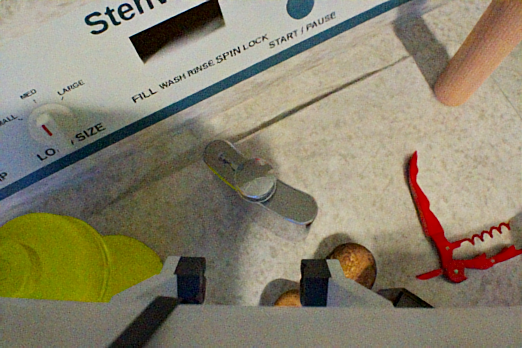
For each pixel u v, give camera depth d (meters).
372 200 0.386
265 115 0.426
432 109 0.409
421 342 0.101
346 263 0.339
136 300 0.128
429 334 0.104
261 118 0.427
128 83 0.344
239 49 0.367
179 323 0.106
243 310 0.113
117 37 0.312
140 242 0.354
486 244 0.371
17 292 0.198
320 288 0.150
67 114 0.329
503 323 0.108
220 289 0.369
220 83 0.384
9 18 0.272
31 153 0.350
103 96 0.342
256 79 0.402
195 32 0.337
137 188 0.411
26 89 0.309
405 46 0.437
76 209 0.401
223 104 0.408
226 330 0.104
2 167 0.346
